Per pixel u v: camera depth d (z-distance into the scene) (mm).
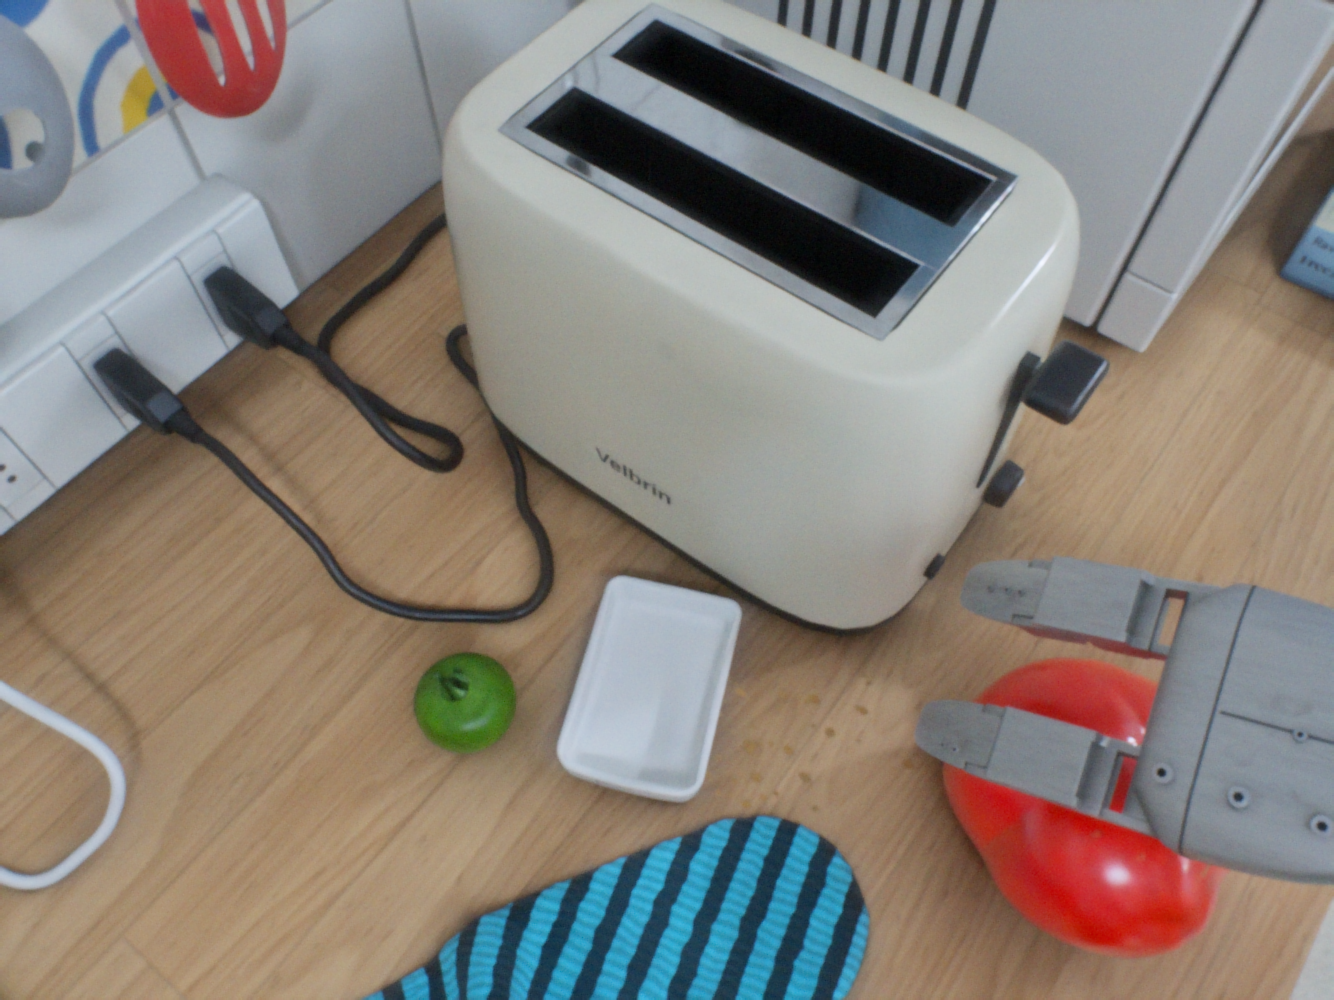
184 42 429
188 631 542
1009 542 566
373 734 514
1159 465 591
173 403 517
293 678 529
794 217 434
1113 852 399
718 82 488
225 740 513
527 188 431
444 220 677
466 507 578
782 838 484
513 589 553
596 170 435
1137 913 397
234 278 544
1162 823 336
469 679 488
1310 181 700
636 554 563
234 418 608
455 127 451
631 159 472
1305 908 474
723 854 480
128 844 489
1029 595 404
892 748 510
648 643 534
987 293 403
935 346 390
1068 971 461
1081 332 638
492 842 489
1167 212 538
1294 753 319
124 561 562
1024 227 419
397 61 617
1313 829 308
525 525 572
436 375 623
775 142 443
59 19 452
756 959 457
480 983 435
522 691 525
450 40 643
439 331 640
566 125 472
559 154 439
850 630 526
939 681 527
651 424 474
